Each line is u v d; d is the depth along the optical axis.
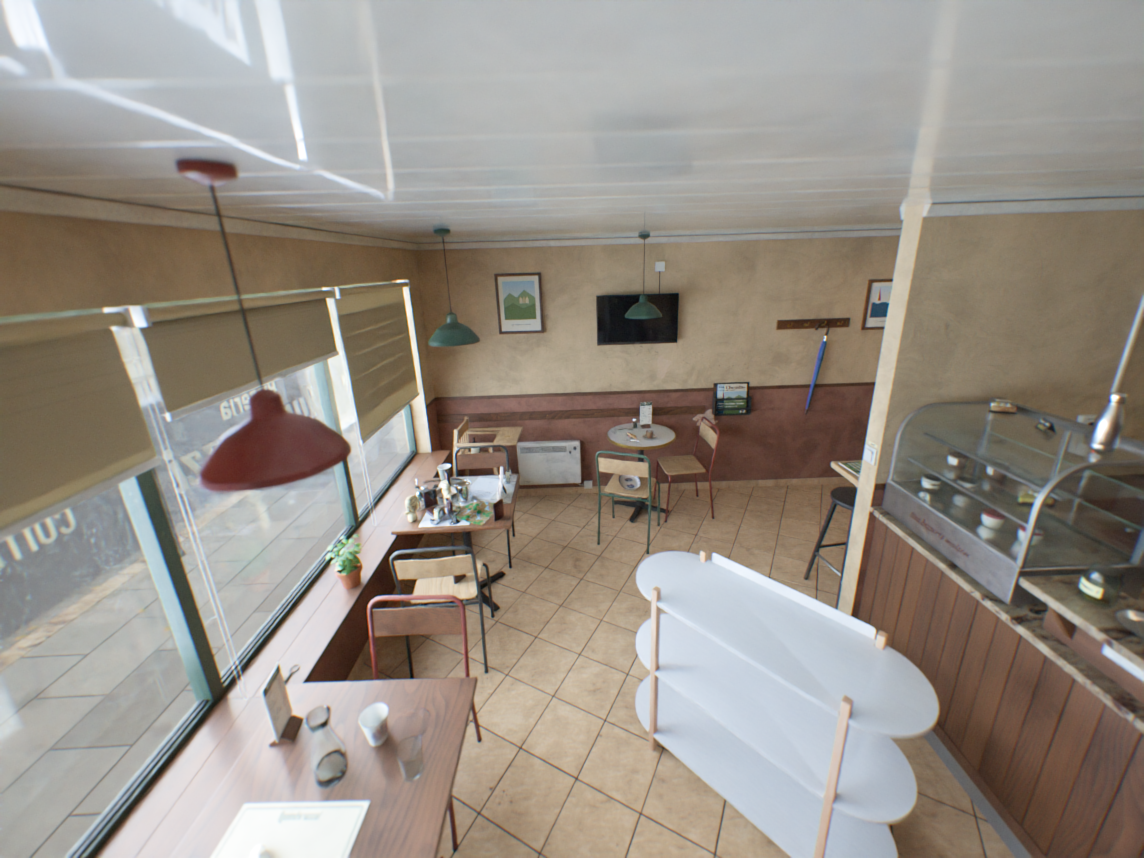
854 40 0.454
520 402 4.307
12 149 0.755
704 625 1.777
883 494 2.431
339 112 0.614
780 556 3.547
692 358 4.228
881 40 0.456
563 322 4.098
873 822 1.470
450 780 1.369
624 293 4.037
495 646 2.788
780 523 3.991
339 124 0.665
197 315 1.589
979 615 1.860
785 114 0.681
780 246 3.955
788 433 4.474
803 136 0.808
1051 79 0.579
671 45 0.451
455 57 0.463
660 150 0.875
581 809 1.946
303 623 2.157
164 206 1.411
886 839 1.726
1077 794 1.522
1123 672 1.404
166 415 1.486
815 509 4.191
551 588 3.270
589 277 3.989
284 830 1.259
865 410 4.424
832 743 1.701
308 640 2.057
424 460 3.942
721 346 4.201
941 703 2.074
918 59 0.504
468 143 0.785
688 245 3.932
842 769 1.615
